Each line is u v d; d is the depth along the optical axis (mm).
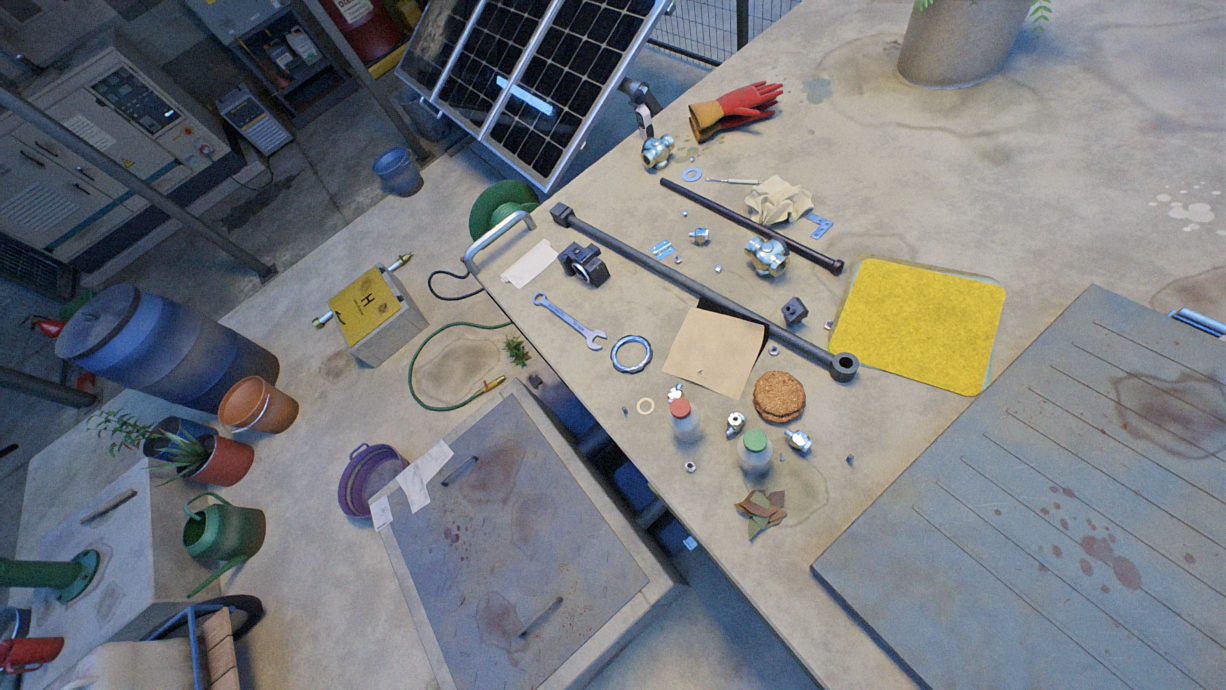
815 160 1160
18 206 3487
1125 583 590
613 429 952
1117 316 747
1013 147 1015
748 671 1442
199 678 1487
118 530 2107
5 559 1820
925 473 715
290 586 2046
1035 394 726
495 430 1630
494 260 1317
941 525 676
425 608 1387
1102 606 586
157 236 4080
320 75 4826
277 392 2462
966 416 738
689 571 1627
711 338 986
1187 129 922
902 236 984
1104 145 956
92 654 1405
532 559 1368
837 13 1435
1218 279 775
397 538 1529
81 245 3839
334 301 2640
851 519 753
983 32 1030
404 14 4697
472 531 1467
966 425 731
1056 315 819
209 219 4087
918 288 908
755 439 733
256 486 2391
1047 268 864
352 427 2405
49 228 3658
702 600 1572
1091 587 599
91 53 3363
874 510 710
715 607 1551
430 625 1363
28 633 2009
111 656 1414
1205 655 543
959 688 587
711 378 937
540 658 1233
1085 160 951
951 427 736
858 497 766
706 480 849
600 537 1345
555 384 2179
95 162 2461
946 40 1069
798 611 712
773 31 1483
